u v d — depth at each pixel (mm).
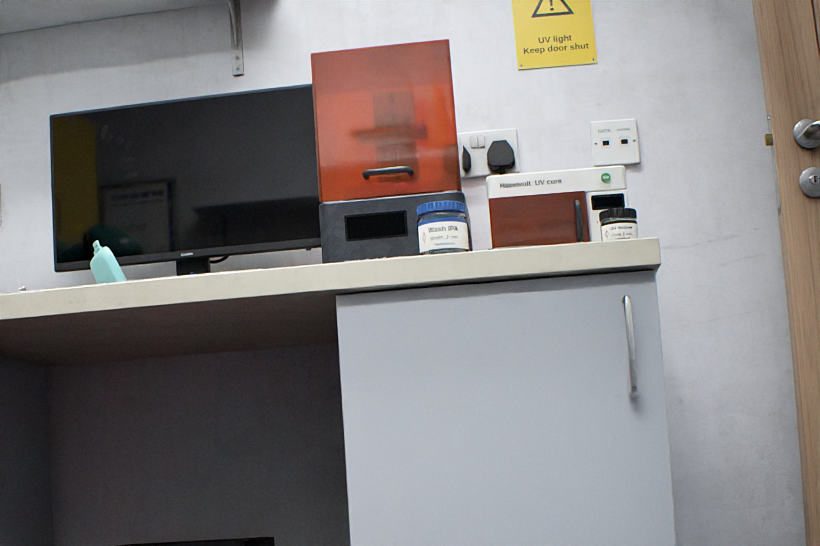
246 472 2513
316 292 1903
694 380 2382
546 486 1848
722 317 2380
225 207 2394
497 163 2430
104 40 2613
